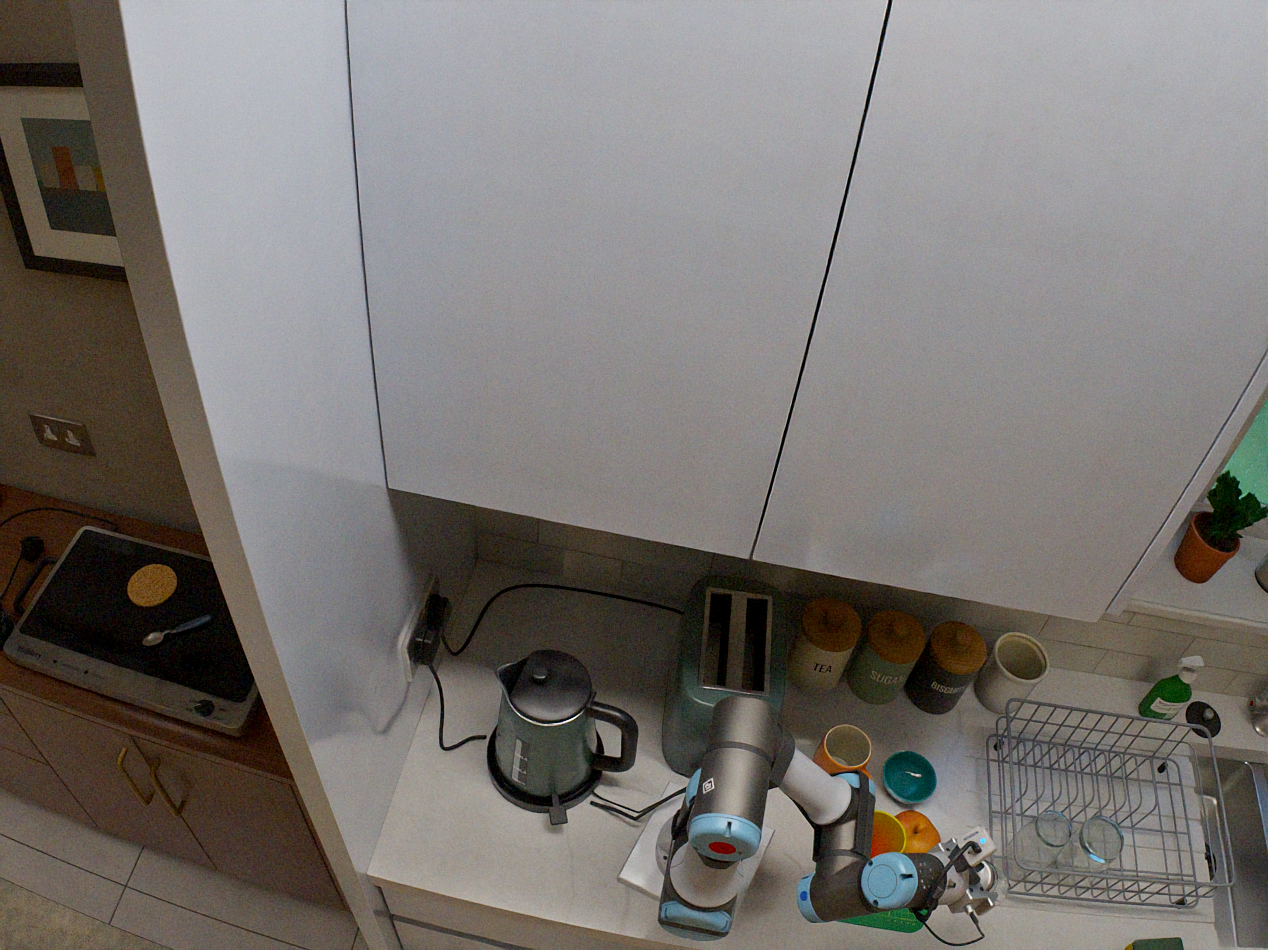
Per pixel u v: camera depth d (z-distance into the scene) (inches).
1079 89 25.50
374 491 41.96
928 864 39.18
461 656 61.70
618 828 54.16
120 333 59.20
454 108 30.05
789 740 41.00
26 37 44.48
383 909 55.89
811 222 30.65
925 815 55.90
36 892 78.15
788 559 41.90
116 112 19.10
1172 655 61.51
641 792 55.95
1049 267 29.84
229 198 24.17
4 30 44.26
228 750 59.49
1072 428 34.11
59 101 46.08
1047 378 32.85
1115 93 25.27
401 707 53.14
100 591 64.89
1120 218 28.01
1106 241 28.69
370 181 32.51
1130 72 24.70
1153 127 25.66
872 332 33.11
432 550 54.29
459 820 53.59
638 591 66.71
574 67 28.40
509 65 28.69
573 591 66.29
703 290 33.29
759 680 54.99
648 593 66.67
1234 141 25.17
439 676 60.46
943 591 41.52
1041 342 31.89
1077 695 62.92
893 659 57.75
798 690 61.97
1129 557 37.99
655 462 39.38
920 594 61.76
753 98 28.07
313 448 33.96
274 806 62.89
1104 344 31.34
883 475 37.56
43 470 71.77
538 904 50.41
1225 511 56.49
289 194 27.75
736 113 28.52
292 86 26.12
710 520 41.12
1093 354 31.73
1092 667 63.86
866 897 38.44
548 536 64.47
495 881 51.14
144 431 65.64
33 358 62.57
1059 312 30.91
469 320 36.08
